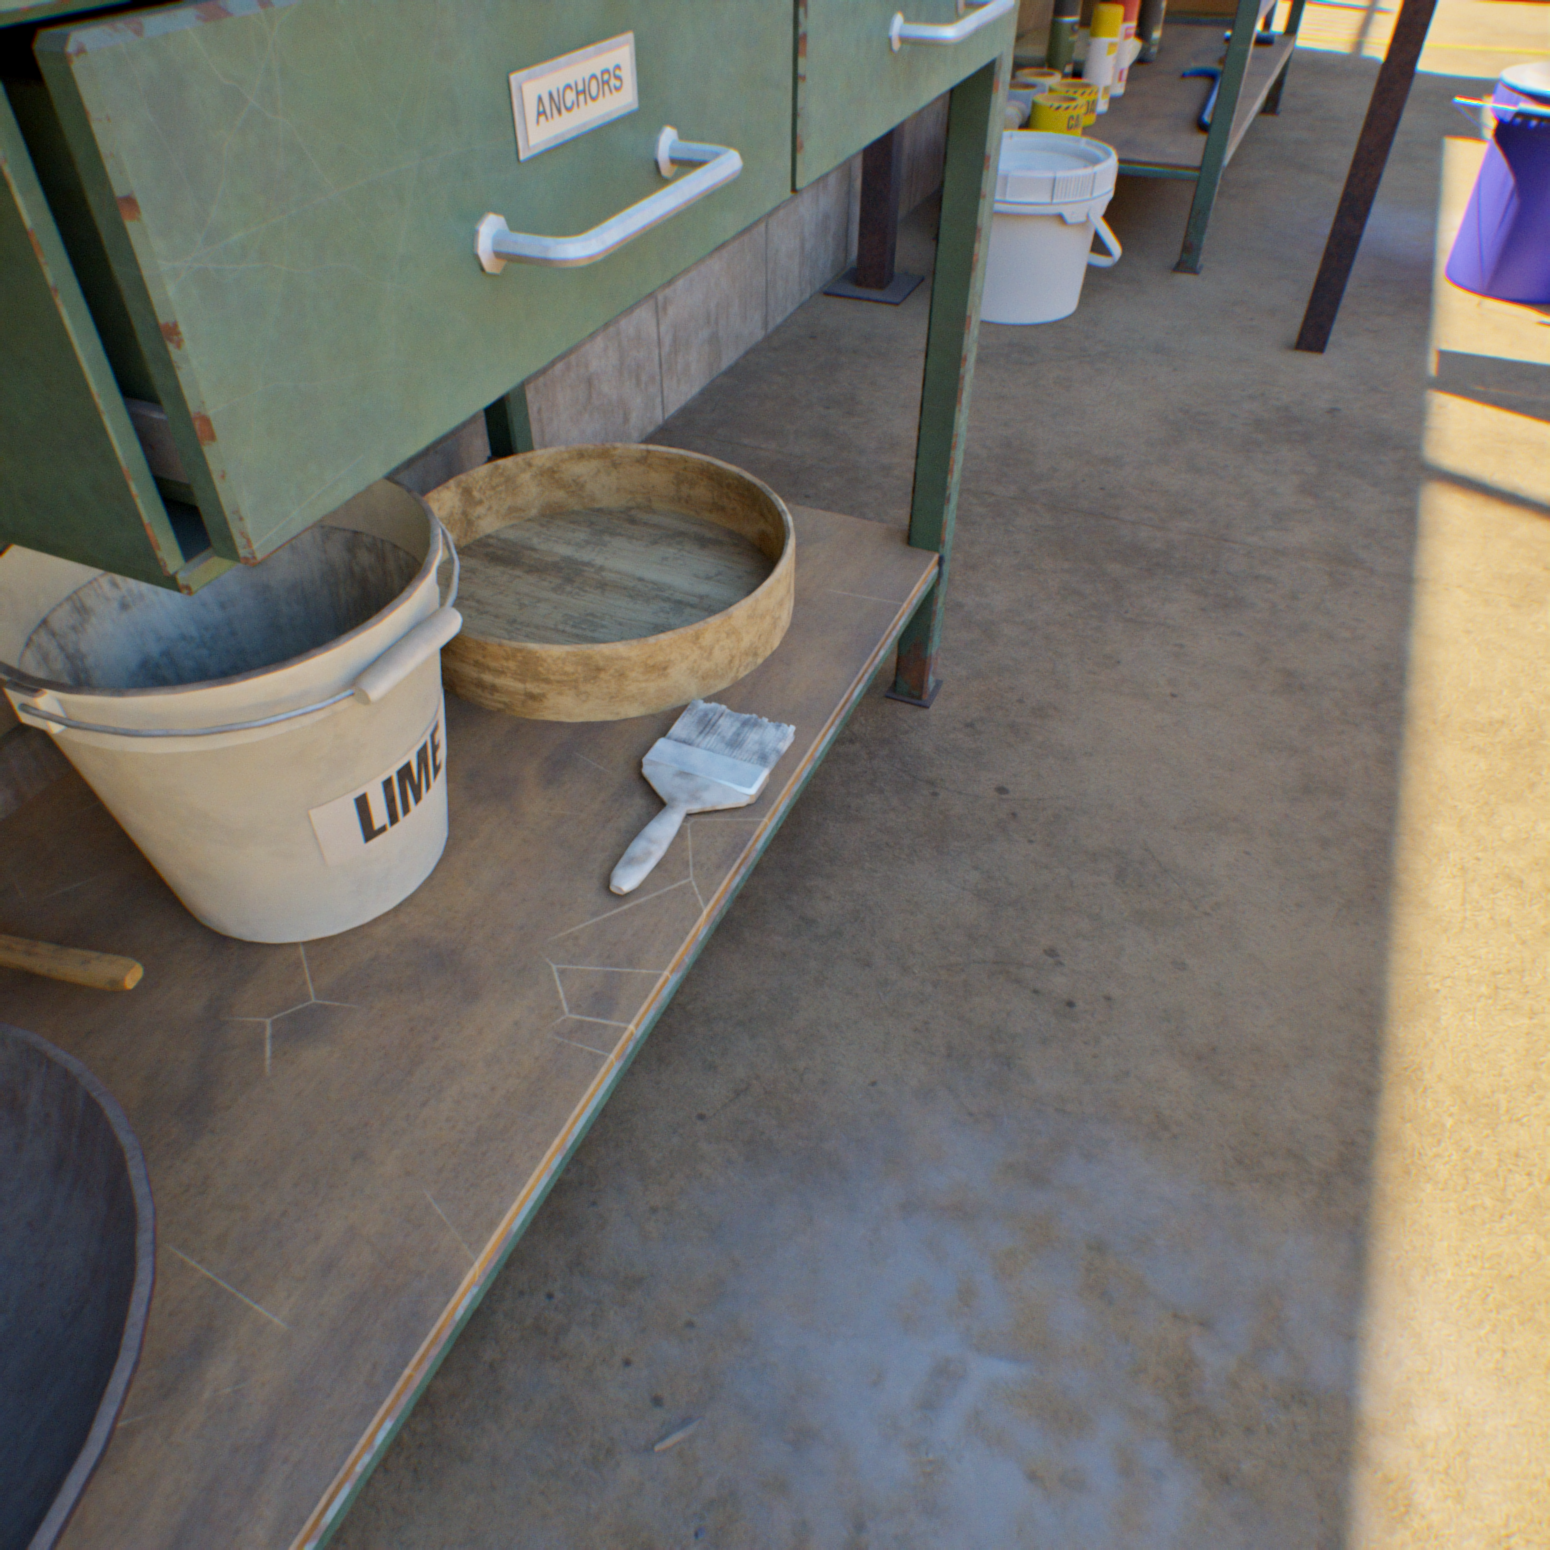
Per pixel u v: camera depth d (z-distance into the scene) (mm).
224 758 674
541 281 437
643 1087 964
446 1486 744
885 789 1236
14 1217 629
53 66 262
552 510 1270
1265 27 4028
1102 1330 814
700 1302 831
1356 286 2349
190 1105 726
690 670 1004
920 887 1130
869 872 1145
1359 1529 722
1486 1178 897
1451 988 1033
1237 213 2714
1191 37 3268
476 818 918
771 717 1010
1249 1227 869
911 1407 777
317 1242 659
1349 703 1339
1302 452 1808
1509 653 1409
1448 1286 835
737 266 1988
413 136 357
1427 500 1691
